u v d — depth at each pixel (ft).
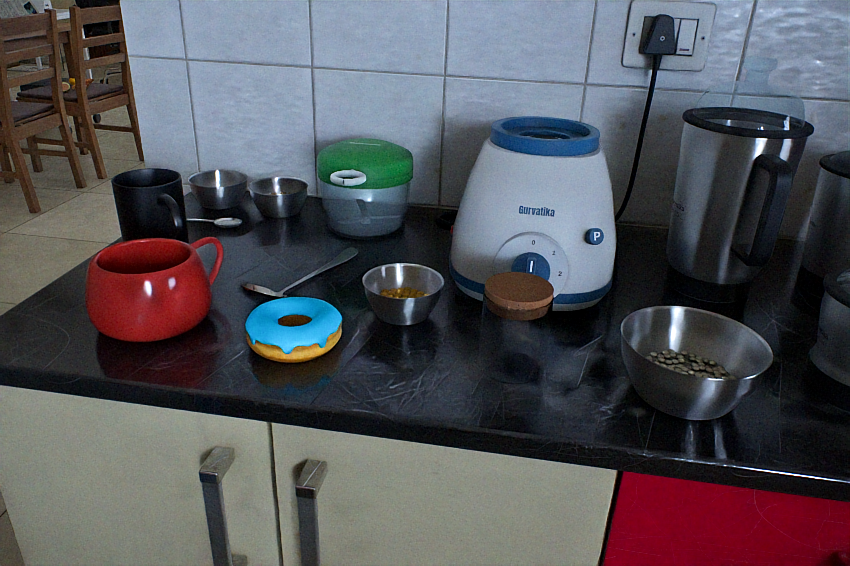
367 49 3.266
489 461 2.045
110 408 2.214
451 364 2.210
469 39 3.167
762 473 1.816
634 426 1.951
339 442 2.112
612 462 1.883
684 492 1.974
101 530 2.489
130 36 3.435
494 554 2.208
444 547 2.233
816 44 2.936
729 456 1.847
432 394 2.058
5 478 2.453
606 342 2.368
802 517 1.942
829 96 3.016
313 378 2.113
